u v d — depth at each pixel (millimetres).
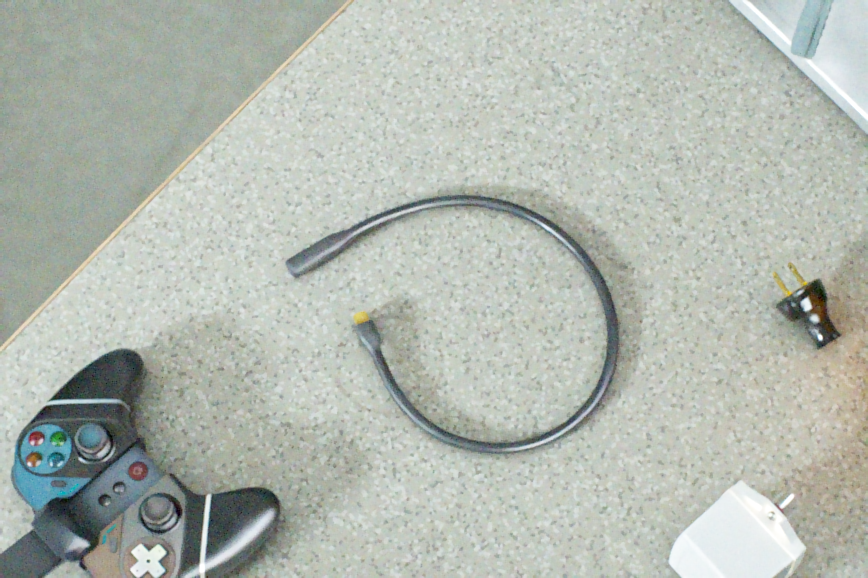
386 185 1028
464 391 968
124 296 1000
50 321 994
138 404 970
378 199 1024
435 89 1057
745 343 977
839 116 1042
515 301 992
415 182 1028
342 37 1076
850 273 995
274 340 985
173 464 953
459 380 971
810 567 917
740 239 1006
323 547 930
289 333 987
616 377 970
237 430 962
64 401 936
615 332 974
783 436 951
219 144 1044
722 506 862
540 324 985
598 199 1020
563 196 1022
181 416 966
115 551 896
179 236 1017
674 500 937
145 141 2106
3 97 2142
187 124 2115
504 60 1065
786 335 978
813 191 1019
